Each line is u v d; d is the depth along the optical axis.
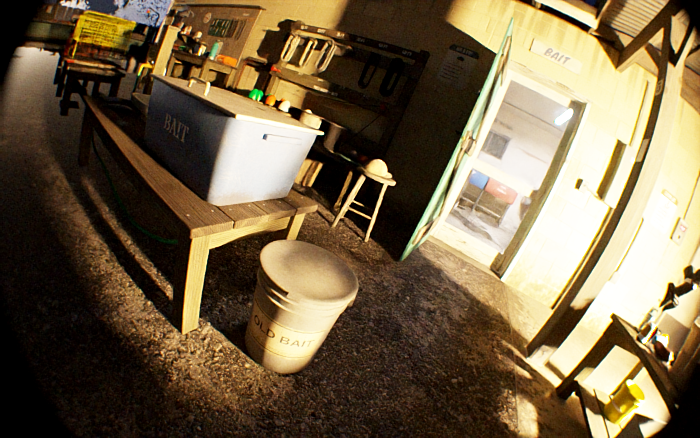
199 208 0.727
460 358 1.262
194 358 0.723
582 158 2.189
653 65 1.614
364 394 0.880
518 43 2.304
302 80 3.122
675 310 1.678
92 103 1.080
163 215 0.756
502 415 0.933
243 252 1.396
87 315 0.598
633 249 1.996
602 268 1.210
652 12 1.181
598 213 2.160
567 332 1.308
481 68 2.500
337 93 2.959
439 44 2.632
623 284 2.056
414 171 2.892
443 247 2.869
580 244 2.259
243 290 1.139
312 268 0.850
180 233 0.695
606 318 2.142
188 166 0.795
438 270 2.245
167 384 0.588
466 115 2.620
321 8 3.129
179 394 0.582
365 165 2.147
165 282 0.944
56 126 1.455
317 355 0.981
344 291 0.809
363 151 2.905
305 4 3.215
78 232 0.854
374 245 2.205
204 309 0.934
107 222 1.026
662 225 1.820
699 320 1.460
